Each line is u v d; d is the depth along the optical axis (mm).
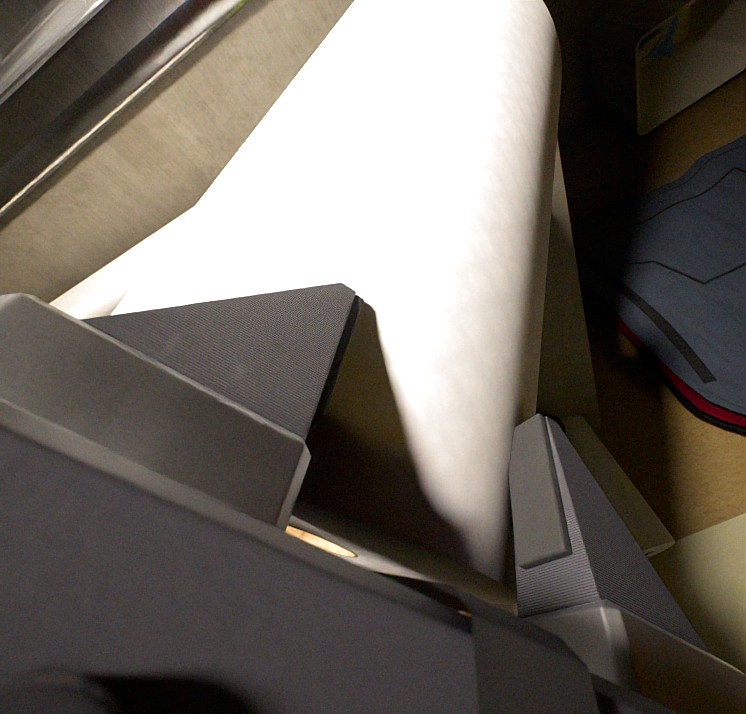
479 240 94
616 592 58
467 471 70
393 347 72
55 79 226
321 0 233
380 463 62
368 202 87
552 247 423
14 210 268
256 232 83
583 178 1181
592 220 959
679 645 55
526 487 74
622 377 859
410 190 91
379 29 133
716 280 758
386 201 88
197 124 261
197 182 286
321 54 141
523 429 83
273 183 92
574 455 78
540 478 72
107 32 218
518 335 95
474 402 77
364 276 77
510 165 114
